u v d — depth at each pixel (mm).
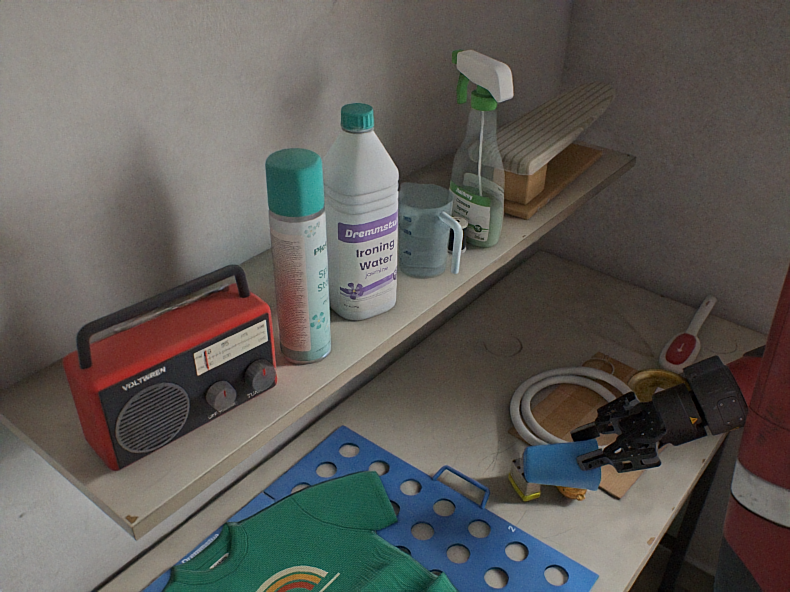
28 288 786
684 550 1838
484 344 1474
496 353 1452
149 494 689
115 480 702
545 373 1379
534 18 1395
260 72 926
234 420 770
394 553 1060
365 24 1042
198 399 730
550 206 1169
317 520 1107
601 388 1341
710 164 1453
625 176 1577
